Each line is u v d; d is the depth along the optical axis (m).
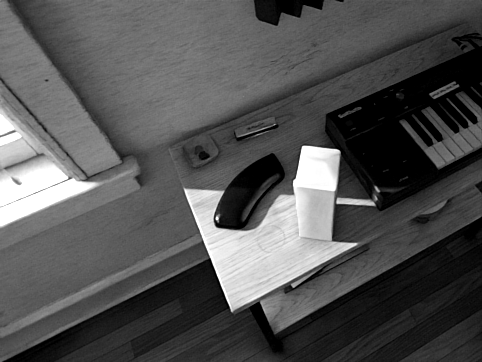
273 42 0.911
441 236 1.265
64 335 1.398
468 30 1.152
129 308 1.441
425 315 1.393
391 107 0.918
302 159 0.683
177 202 1.195
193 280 1.488
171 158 1.037
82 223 1.059
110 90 0.800
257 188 0.866
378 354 1.330
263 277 0.779
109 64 0.757
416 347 1.338
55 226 1.018
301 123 0.986
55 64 0.697
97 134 0.839
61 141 0.809
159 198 1.139
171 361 1.341
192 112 0.952
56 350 1.372
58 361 1.353
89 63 0.737
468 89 0.941
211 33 0.815
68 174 0.911
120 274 1.328
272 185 0.882
